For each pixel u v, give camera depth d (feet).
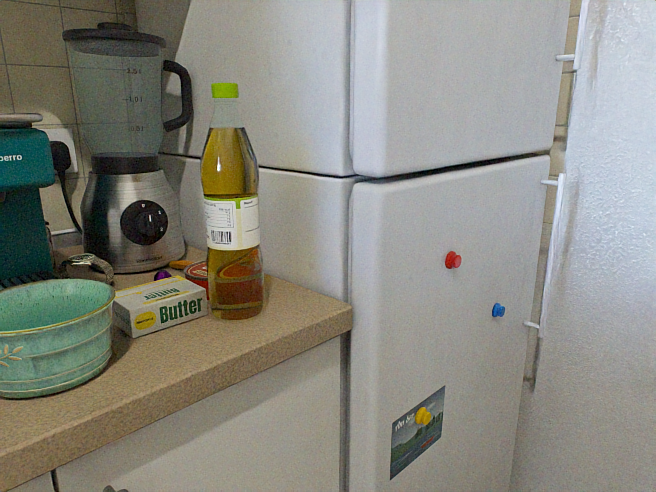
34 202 2.197
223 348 1.832
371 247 2.106
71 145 3.017
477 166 2.623
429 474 2.873
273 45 2.268
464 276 2.689
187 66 2.792
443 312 2.601
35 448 1.346
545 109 3.007
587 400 3.782
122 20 3.118
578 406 3.841
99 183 2.533
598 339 3.632
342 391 2.459
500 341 3.234
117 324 1.991
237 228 1.926
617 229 3.392
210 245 1.976
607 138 3.320
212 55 2.608
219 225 1.921
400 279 2.248
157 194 2.616
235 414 1.933
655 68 3.057
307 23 2.095
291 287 2.435
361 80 1.959
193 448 1.818
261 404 2.025
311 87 2.156
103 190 2.520
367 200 2.066
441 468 2.975
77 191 3.131
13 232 2.162
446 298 2.594
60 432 1.386
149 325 1.934
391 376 2.360
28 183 1.927
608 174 3.361
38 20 2.799
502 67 2.526
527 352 4.047
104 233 2.534
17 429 1.379
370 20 1.871
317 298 2.298
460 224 2.542
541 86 2.901
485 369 3.150
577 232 3.580
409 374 2.478
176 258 2.747
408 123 2.057
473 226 2.647
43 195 2.997
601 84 3.279
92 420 1.447
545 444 4.105
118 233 2.529
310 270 2.413
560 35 2.947
